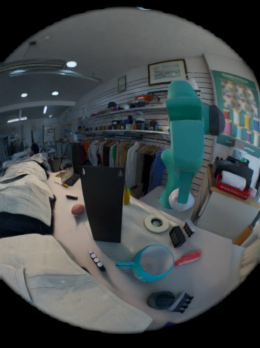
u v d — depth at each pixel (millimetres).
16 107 1674
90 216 281
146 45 651
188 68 775
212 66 435
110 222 288
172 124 114
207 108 180
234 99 466
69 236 327
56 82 1564
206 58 409
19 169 490
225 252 173
